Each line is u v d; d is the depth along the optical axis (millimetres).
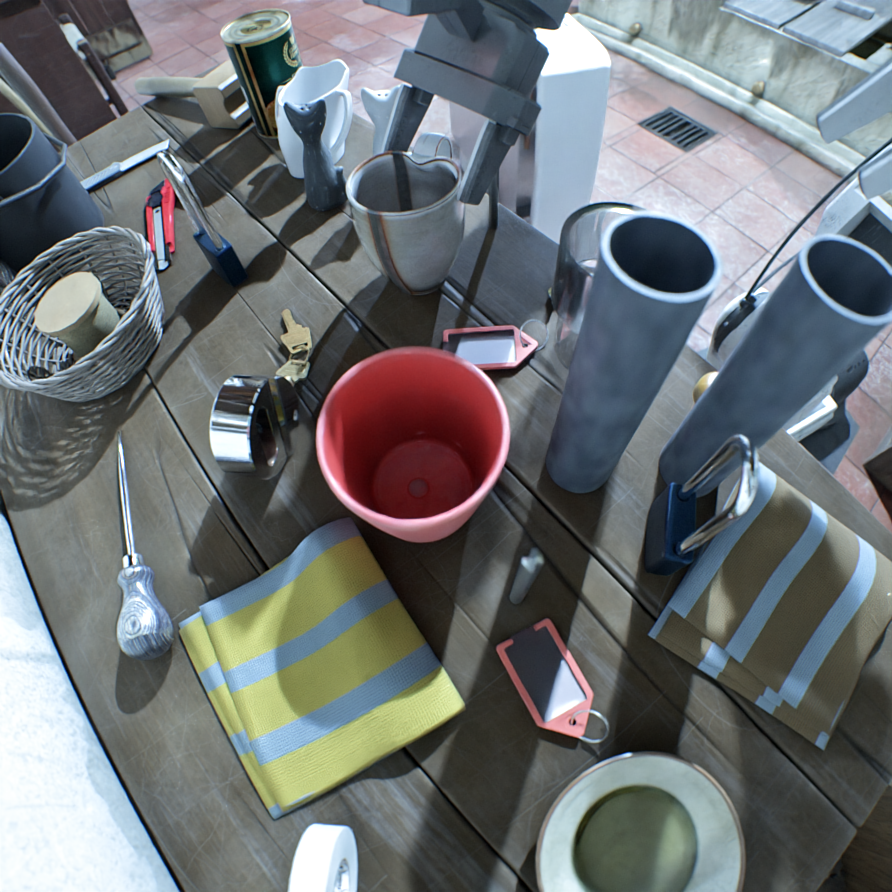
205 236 424
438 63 305
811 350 191
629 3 2032
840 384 972
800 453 362
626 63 2103
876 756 272
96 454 392
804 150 1782
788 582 314
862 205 516
